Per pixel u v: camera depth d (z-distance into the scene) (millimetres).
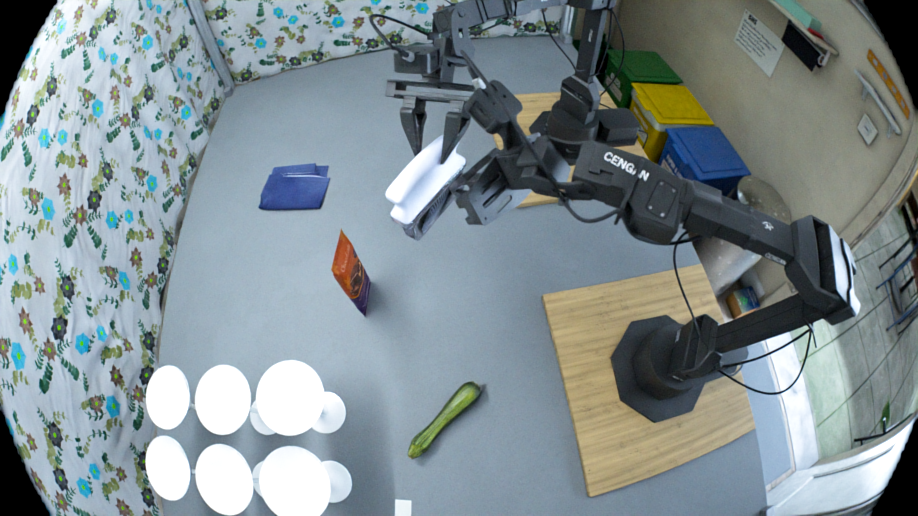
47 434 277
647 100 1645
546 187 384
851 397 1273
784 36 915
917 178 1415
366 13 1094
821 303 266
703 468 573
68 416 361
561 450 618
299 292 780
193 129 968
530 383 681
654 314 719
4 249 236
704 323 534
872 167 718
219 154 1009
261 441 626
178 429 624
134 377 609
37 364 303
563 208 867
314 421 502
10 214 258
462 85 470
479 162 492
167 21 742
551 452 618
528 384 680
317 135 1013
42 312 350
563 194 383
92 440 411
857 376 1324
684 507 540
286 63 1192
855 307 247
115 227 610
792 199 1243
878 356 1343
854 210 871
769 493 1112
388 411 662
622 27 2289
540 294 766
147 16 626
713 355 488
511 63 1160
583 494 576
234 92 1175
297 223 866
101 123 547
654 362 591
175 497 423
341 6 1051
